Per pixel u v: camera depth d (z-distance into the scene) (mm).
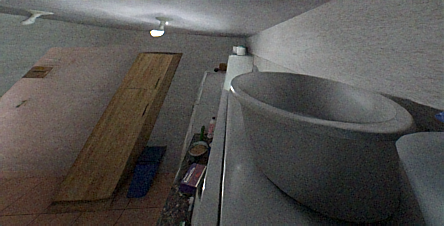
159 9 711
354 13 335
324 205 104
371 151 111
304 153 116
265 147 135
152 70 2060
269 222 97
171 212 845
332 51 384
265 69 1002
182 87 2341
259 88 284
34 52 1630
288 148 122
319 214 104
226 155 153
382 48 259
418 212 110
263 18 760
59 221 1242
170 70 2232
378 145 114
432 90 188
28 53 1583
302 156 116
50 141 1784
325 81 287
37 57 1663
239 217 99
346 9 362
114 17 1121
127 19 1190
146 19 1111
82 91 2125
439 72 184
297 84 307
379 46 265
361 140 102
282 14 640
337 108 241
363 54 293
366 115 200
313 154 113
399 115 137
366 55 287
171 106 2170
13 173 1599
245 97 157
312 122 112
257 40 1560
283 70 681
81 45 2127
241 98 157
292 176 116
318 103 265
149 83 1959
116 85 2230
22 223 1213
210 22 1039
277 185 121
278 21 818
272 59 900
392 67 238
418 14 216
